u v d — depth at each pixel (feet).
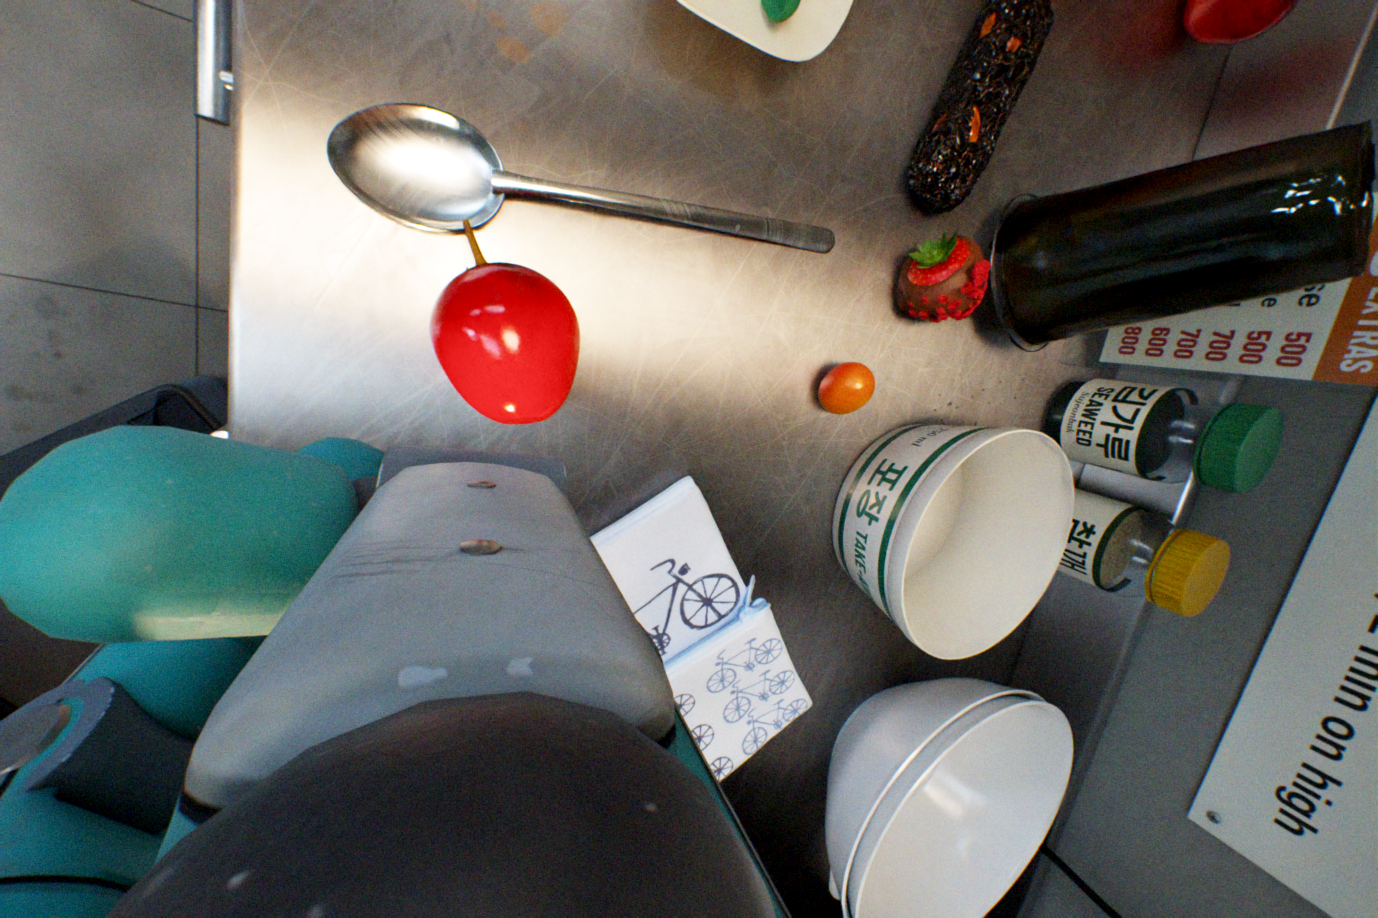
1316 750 1.108
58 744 0.193
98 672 0.218
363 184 0.620
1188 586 1.069
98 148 2.452
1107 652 1.398
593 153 0.729
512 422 0.660
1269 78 1.209
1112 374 1.430
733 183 0.827
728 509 0.989
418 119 0.625
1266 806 1.165
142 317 2.665
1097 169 1.187
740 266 0.870
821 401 0.972
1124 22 1.103
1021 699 1.120
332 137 0.586
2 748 0.194
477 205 0.676
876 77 0.887
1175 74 1.217
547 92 0.686
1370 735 1.048
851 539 1.040
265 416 0.647
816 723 1.271
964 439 0.933
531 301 0.597
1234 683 1.235
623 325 0.811
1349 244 0.721
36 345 2.531
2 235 2.395
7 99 2.300
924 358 1.107
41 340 2.534
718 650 0.984
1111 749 1.438
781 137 0.842
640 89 0.733
